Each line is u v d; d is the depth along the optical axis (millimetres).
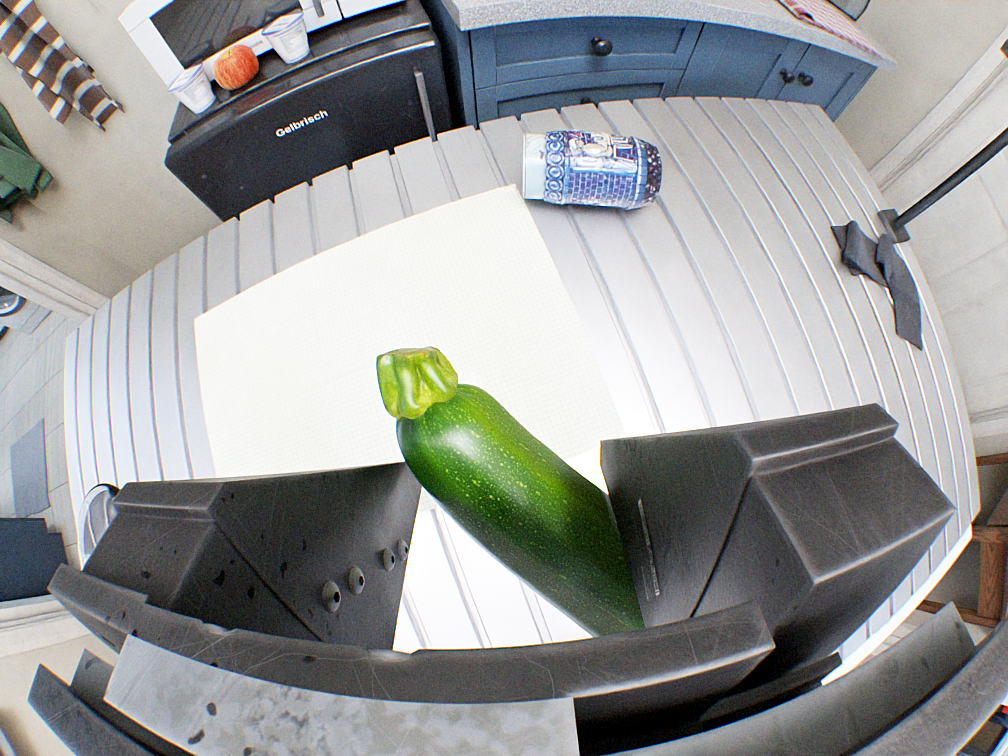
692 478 52
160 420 367
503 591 343
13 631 233
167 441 363
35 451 1103
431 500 358
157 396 373
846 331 392
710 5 373
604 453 122
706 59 537
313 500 64
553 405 374
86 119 449
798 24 387
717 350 385
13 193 351
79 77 318
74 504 341
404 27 432
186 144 403
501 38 451
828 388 379
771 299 396
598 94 619
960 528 339
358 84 458
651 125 444
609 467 116
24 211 459
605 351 383
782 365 384
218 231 412
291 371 378
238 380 376
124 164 683
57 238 646
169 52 304
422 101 499
